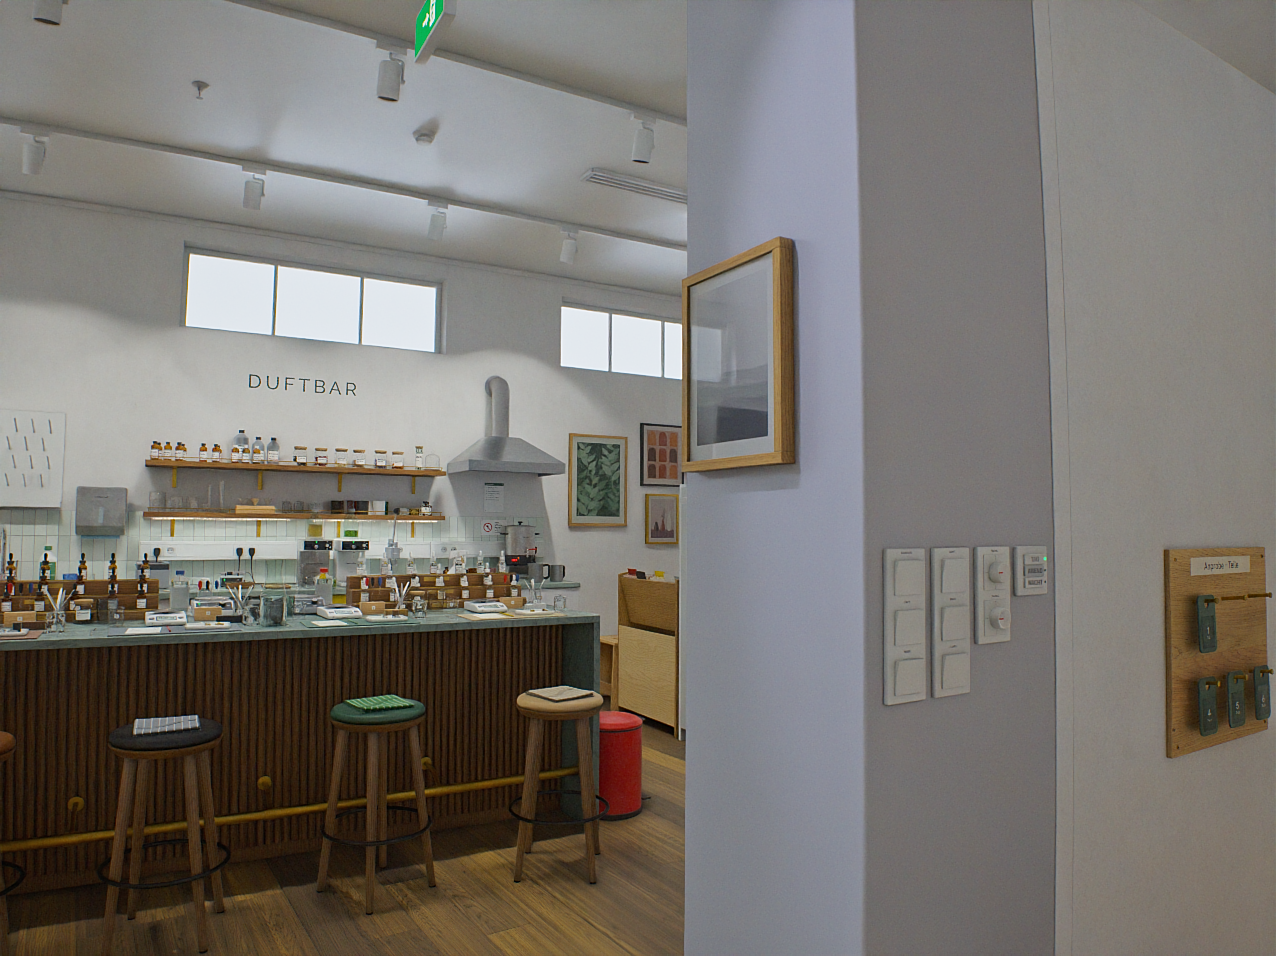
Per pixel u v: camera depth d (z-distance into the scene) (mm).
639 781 3759
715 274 1464
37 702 2815
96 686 2899
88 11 2977
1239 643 1695
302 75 3474
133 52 3262
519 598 3841
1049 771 1364
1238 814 1692
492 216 5130
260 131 3978
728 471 1458
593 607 6381
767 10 1405
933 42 1310
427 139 4005
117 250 4896
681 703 5058
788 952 1272
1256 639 1735
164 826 2798
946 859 1230
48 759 2813
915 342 1248
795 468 1307
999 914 1287
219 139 4055
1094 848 1422
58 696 2848
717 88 1527
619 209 5009
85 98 3616
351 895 2860
